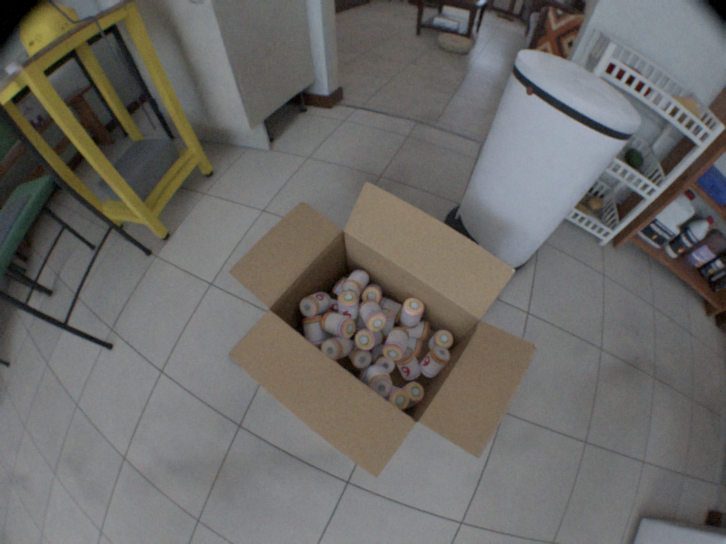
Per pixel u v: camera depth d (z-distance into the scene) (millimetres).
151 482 589
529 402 711
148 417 659
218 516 576
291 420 686
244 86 737
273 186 974
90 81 766
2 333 706
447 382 519
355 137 1093
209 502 589
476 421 457
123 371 703
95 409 647
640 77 365
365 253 665
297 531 579
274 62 782
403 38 1737
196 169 1030
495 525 587
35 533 416
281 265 591
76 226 936
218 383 711
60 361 693
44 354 695
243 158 1044
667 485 579
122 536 506
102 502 537
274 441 664
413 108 1209
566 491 612
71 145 1038
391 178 995
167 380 704
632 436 659
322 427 477
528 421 692
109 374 695
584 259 900
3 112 188
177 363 724
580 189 493
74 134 380
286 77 890
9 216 370
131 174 696
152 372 709
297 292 634
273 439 665
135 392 682
